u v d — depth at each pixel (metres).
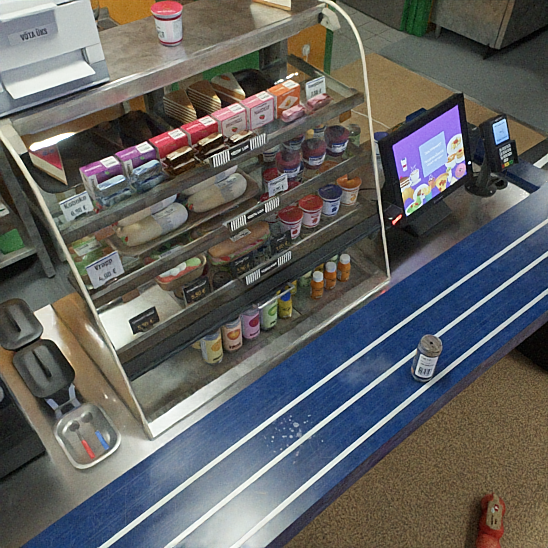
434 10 4.768
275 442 1.459
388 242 1.970
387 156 1.759
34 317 1.628
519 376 2.672
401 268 1.888
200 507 1.355
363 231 1.715
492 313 1.736
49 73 1.160
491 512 2.190
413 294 1.786
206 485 1.388
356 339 1.672
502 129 1.989
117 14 3.136
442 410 2.553
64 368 1.510
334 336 1.679
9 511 1.379
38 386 1.475
